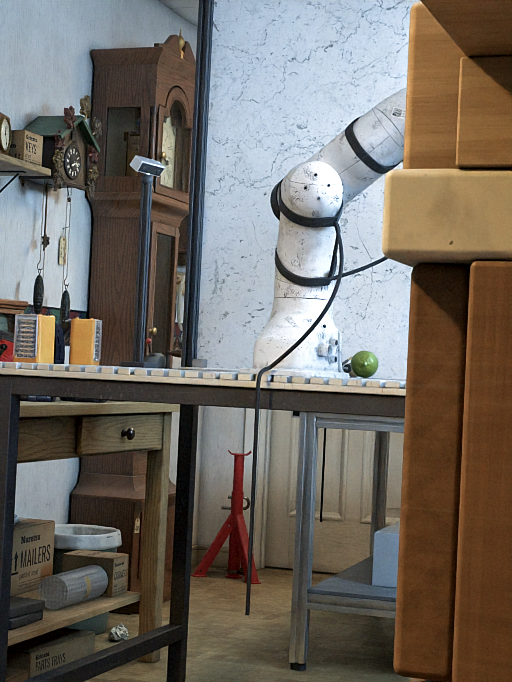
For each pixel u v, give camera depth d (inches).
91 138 171.99
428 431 14.65
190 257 131.77
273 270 129.84
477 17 12.68
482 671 13.92
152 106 181.40
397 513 220.43
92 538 163.07
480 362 14.05
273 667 151.83
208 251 132.30
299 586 151.50
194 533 226.42
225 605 189.78
